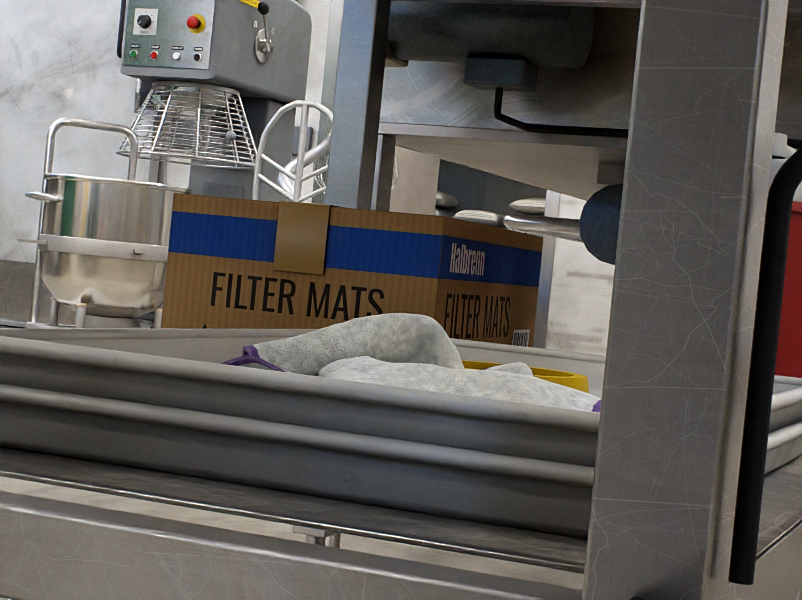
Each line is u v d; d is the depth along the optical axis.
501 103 2.006
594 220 2.329
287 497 0.744
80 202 4.510
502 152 2.336
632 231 0.564
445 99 2.173
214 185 5.446
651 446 0.560
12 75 7.004
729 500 0.576
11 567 0.667
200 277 1.431
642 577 0.560
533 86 2.006
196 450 0.767
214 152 5.453
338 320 1.387
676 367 0.557
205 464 0.767
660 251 0.560
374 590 0.606
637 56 0.565
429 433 0.722
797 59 1.999
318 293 1.393
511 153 2.338
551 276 6.167
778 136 1.522
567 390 0.908
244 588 0.627
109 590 0.649
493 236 1.509
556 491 0.698
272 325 1.407
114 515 0.667
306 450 0.742
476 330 1.480
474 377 0.902
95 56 6.846
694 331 0.555
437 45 2.000
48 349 0.787
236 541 0.634
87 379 0.789
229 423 0.749
